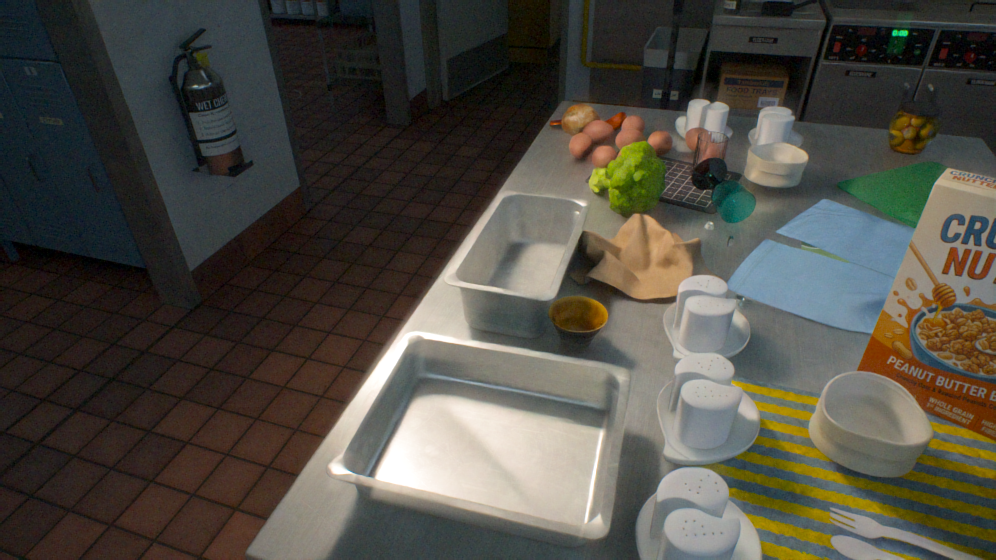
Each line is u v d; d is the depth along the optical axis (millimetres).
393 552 681
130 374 2235
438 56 4358
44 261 2880
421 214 3153
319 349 2321
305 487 754
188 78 2164
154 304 2581
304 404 2092
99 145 2172
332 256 2850
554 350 946
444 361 888
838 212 1263
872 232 1188
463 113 4326
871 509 704
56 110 2186
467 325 1001
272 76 2782
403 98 4065
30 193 2510
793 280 1073
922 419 724
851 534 679
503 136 3966
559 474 758
